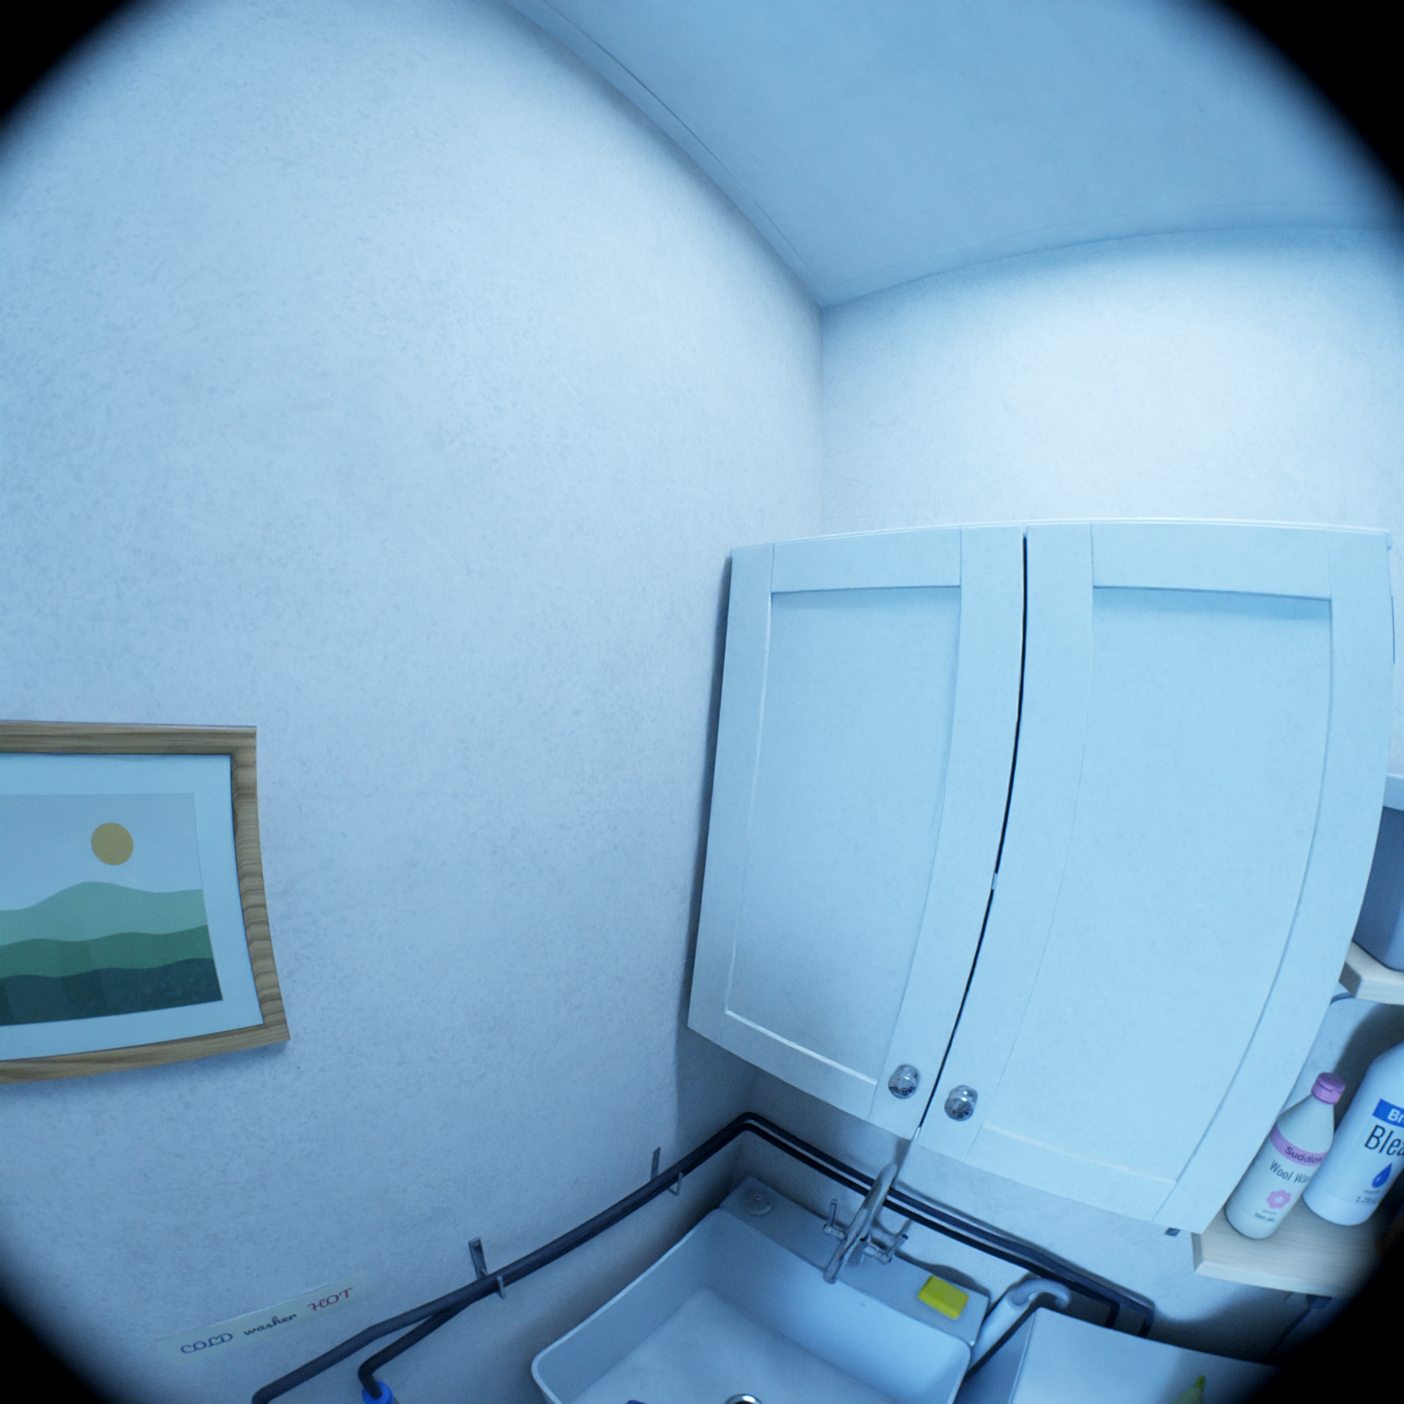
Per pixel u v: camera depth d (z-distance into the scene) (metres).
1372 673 0.163
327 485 0.278
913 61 0.277
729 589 0.638
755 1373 0.493
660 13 0.261
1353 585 0.172
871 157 0.444
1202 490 0.417
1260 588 0.231
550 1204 0.475
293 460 0.257
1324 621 0.195
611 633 0.494
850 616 0.497
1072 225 0.438
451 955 0.382
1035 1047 0.338
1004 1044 0.354
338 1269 0.259
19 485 0.125
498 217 0.322
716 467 0.596
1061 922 0.342
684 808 0.608
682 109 0.406
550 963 0.466
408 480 0.323
